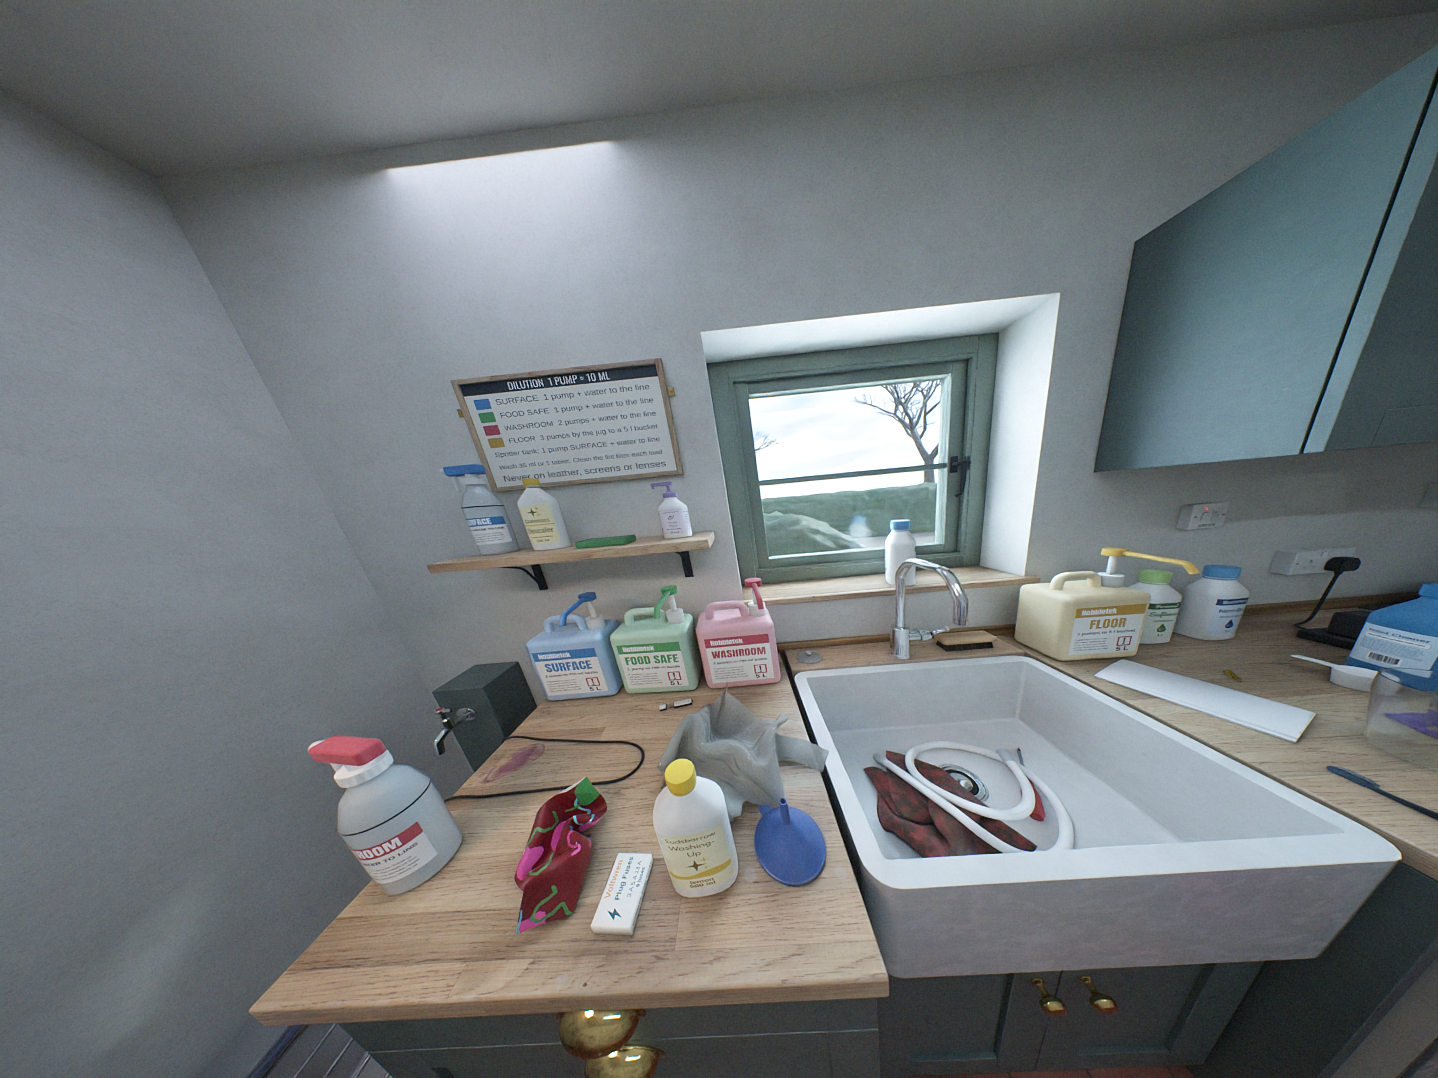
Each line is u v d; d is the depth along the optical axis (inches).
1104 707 22.79
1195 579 33.12
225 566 24.13
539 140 23.01
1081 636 27.03
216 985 21.08
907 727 30.82
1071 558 32.45
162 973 19.37
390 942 13.04
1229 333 20.88
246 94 19.77
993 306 26.80
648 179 23.65
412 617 34.58
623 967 11.70
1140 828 20.39
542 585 33.00
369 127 21.91
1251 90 22.18
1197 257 21.71
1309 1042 16.72
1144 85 22.12
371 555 32.46
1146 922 14.03
